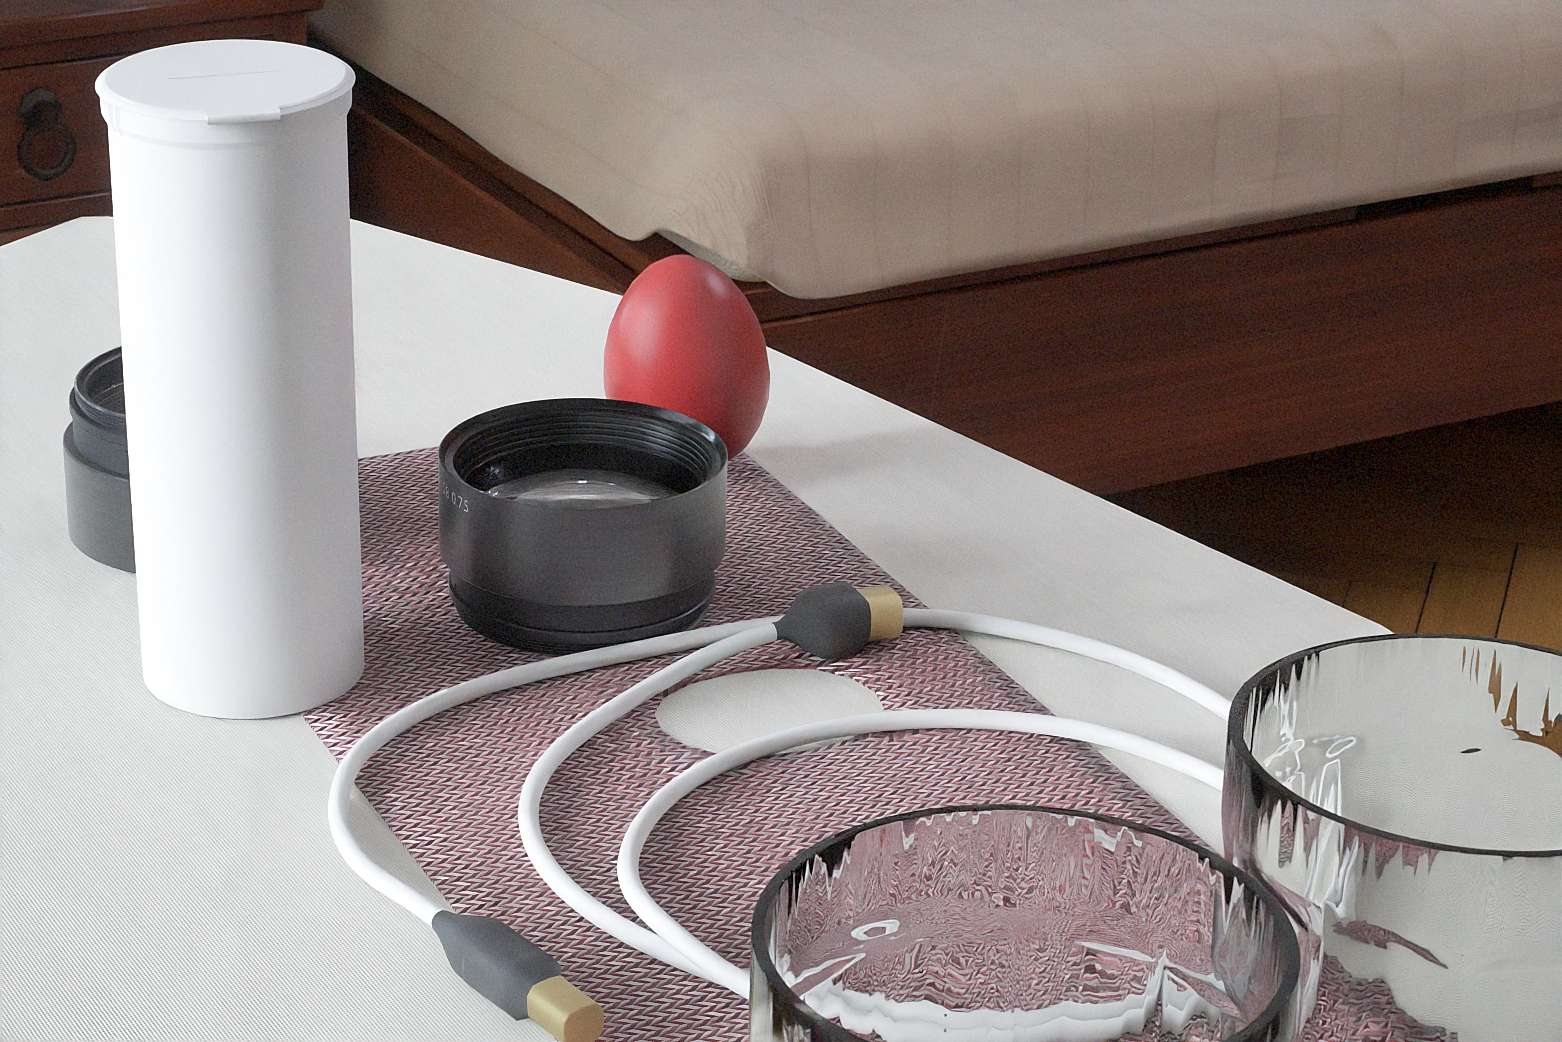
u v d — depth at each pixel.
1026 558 0.889
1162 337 2.554
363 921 0.723
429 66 2.630
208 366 0.766
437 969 0.707
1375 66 2.536
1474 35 2.580
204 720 0.799
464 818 0.761
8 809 0.760
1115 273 2.513
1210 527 3.037
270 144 0.749
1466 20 2.589
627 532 0.817
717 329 0.901
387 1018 0.690
